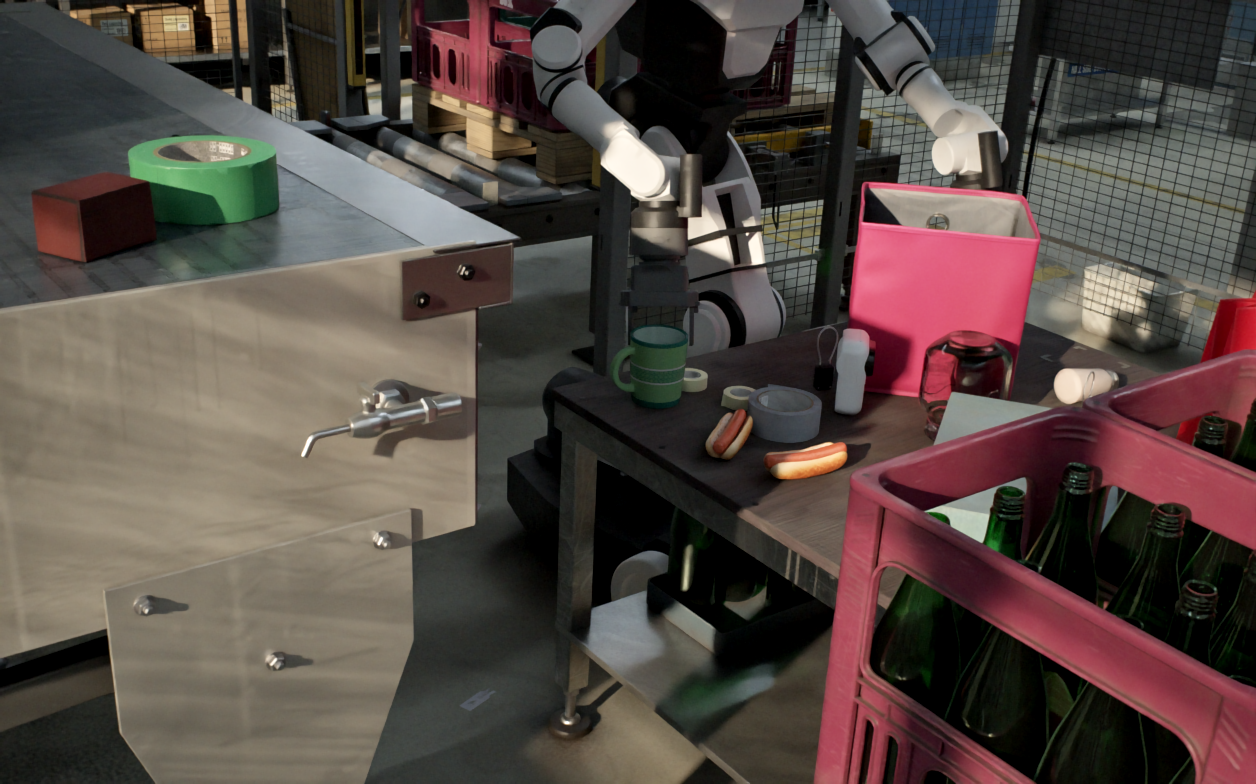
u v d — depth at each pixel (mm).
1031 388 2318
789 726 2144
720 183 2610
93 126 1523
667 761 2392
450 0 8510
